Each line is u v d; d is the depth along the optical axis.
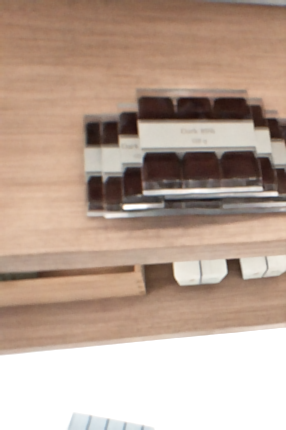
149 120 0.437
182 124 0.442
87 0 0.540
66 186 0.461
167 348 1.040
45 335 0.714
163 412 0.995
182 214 0.450
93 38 0.525
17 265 0.449
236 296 0.791
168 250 0.468
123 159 0.435
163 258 0.483
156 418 0.988
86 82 0.504
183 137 0.438
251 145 0.449
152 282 0.772
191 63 0.538
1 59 0.494
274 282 0.811
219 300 0.783
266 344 1.084
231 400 1.028
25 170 0.459
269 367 1.068
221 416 1.014
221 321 0.772
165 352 1.036
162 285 0.773
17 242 0.435
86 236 0.449
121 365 1.010
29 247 0.435
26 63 0.498
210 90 0.469
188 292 0.778
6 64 0.494
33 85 0.491
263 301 0.796
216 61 0.546
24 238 0.437
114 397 0.987
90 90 0.502
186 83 0.528
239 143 0.447
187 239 0.467
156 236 0.462
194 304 0.773
